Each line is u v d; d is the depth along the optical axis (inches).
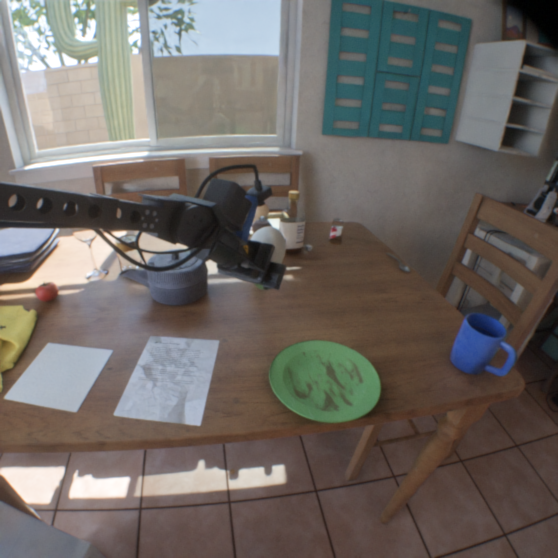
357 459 42.63
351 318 29.14
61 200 11.90
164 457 49.62
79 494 43.93
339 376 22.96
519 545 35.45
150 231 15.86
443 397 21.39
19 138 52.23
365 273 36.06
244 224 21.61
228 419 20.49
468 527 38.59
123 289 33.48
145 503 43.43
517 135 52.29
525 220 32.42
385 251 41.01
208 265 37.59
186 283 29.71
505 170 62.17
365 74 49.54
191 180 58.41
